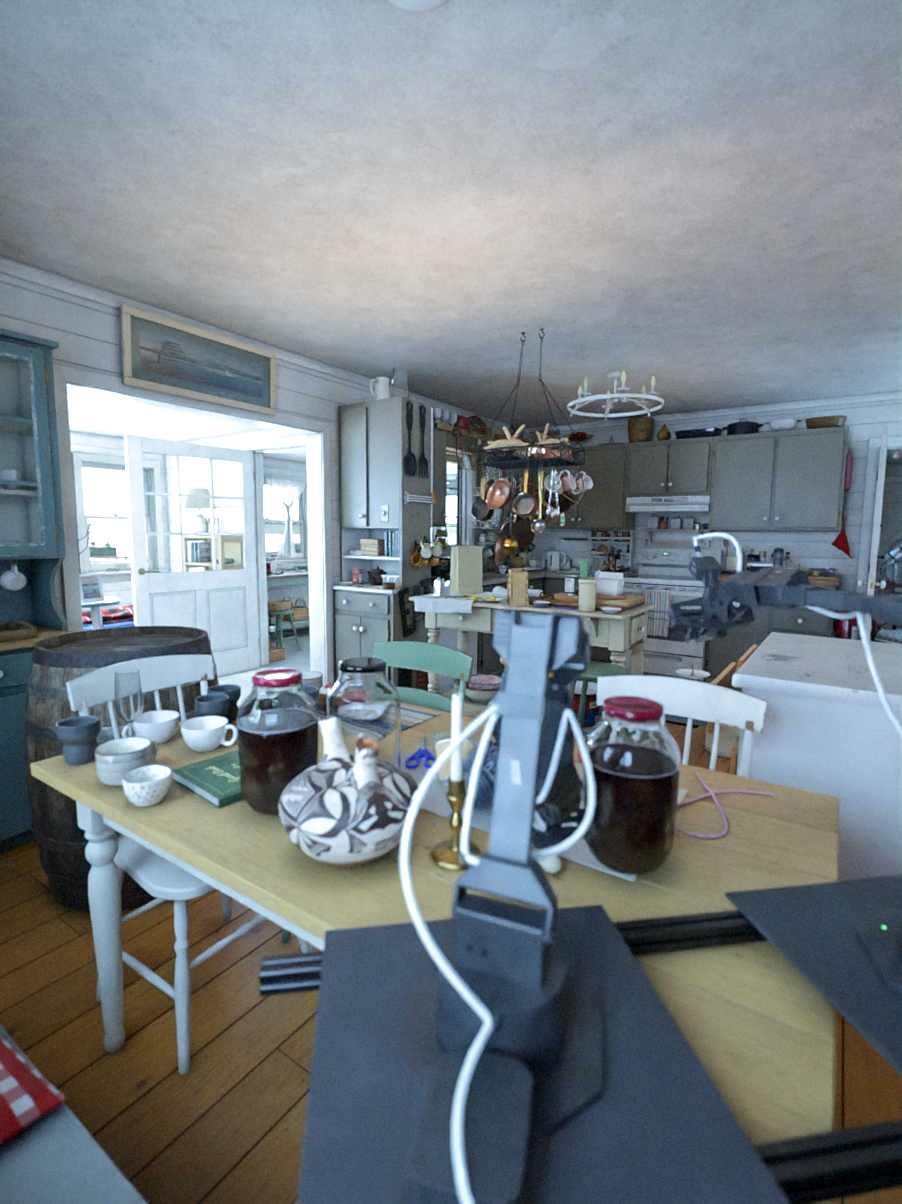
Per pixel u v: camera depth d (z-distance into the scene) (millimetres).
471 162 1822
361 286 2756
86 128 1679
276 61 1434
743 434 5019
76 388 2823
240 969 1732
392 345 3627
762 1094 572
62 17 1312
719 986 710
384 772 982
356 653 4172
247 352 3482
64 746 1354
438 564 4567
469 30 1340
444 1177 415
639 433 5561
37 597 2644
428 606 3593
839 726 1538
